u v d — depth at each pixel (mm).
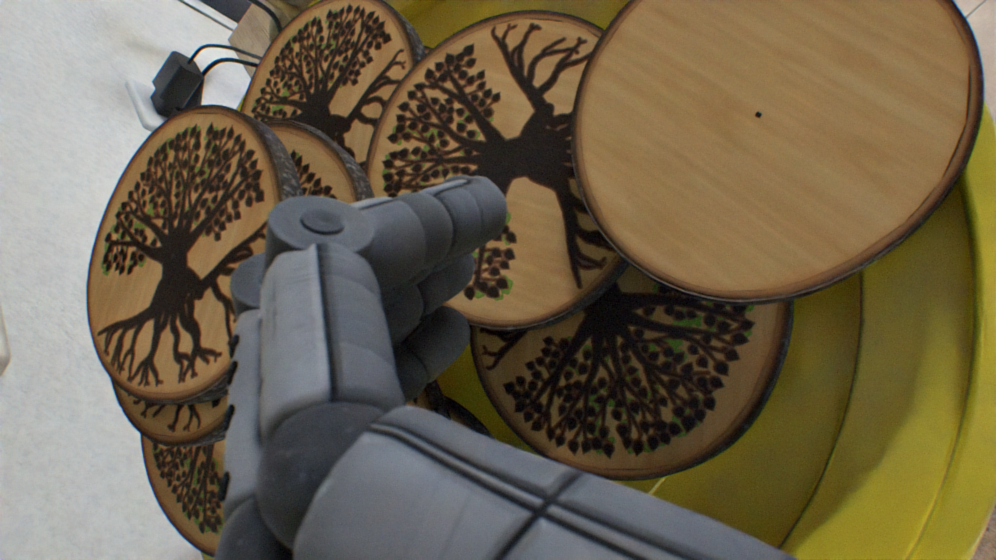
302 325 66
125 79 667
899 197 137
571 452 175
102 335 197
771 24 151
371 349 66
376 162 197
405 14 258
